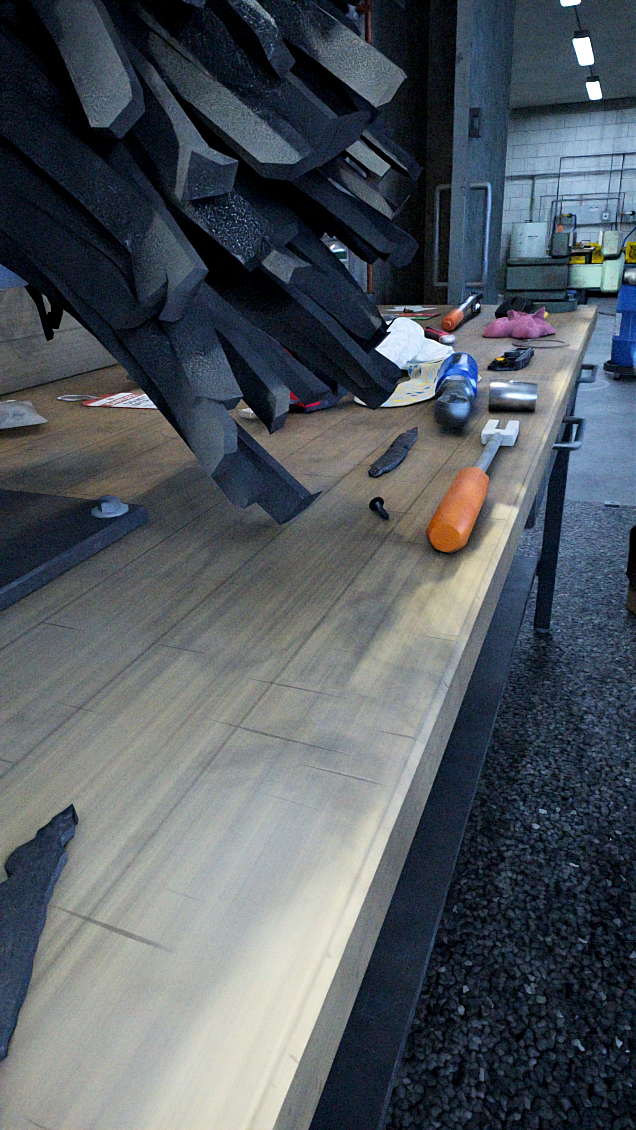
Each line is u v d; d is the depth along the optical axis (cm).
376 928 22.4
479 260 238.8
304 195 34.2
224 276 32.9
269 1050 16.2
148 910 19.8
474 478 46.3
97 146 22.1
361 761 25.2
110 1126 14.9
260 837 22.1
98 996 17.6
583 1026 103.6
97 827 22.7
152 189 21.7
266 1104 15.3
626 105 1135.2
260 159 21.2
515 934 117.8
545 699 176.8
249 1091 15.5
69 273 25.1
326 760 25.3
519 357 96.6
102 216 22.1
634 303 515.3
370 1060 79.8
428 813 113.9
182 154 19.0
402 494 50.9
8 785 24.7
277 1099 15.6
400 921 96.1
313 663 31.1
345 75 28.9
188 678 30.4
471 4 187.9
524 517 53.1
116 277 23.5
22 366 93.9
